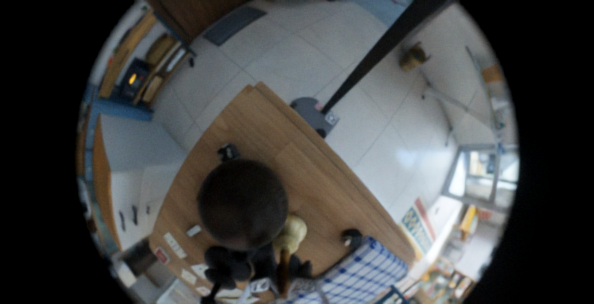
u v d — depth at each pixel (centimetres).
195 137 95.4
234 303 24.6
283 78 98.5
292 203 25.4
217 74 95.0
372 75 102.5
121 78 36.6
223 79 95.6
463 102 71.1
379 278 26.2
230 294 24.4
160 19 27.1
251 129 24.6
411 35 81.0
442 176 111.5
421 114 106.8
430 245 115.1
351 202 26.0
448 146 111.6
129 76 39.0
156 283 88.2
